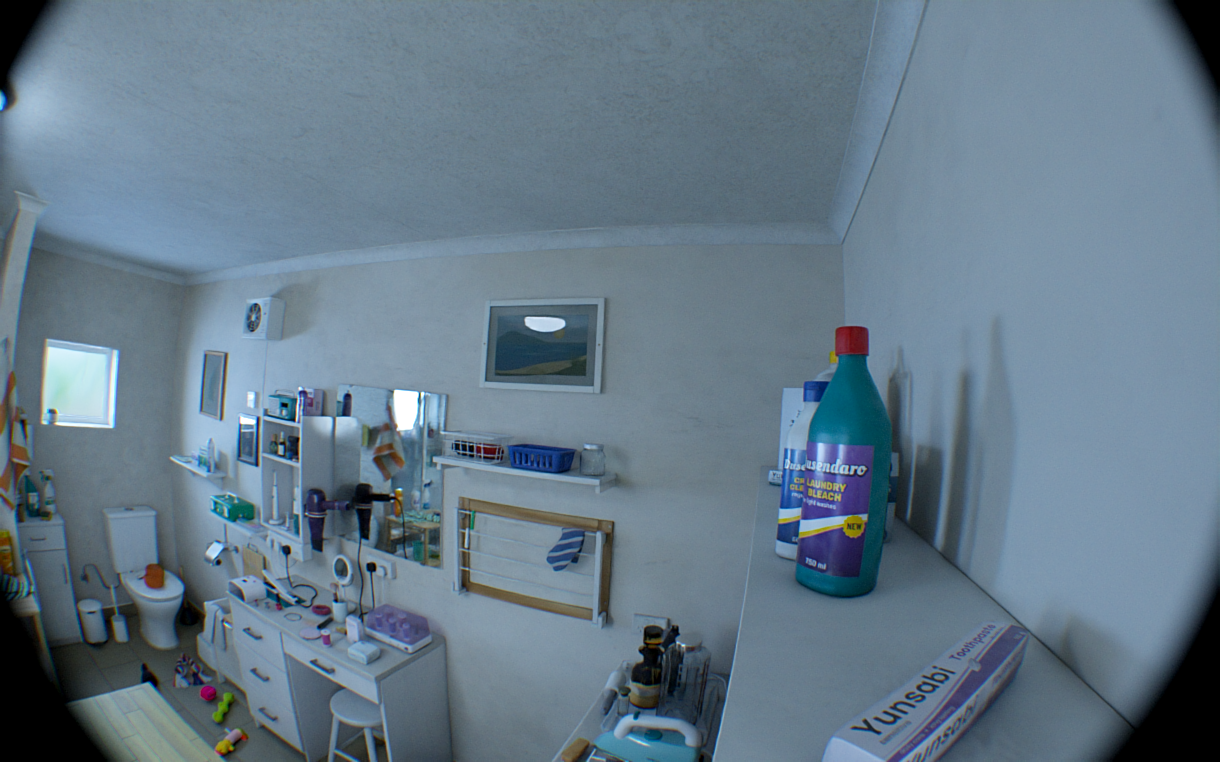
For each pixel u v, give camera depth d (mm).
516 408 1760
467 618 1714
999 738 153
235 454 2260
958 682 178
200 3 511
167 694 1449
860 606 378
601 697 1262
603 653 1545
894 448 808
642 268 1690
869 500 410
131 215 1428
